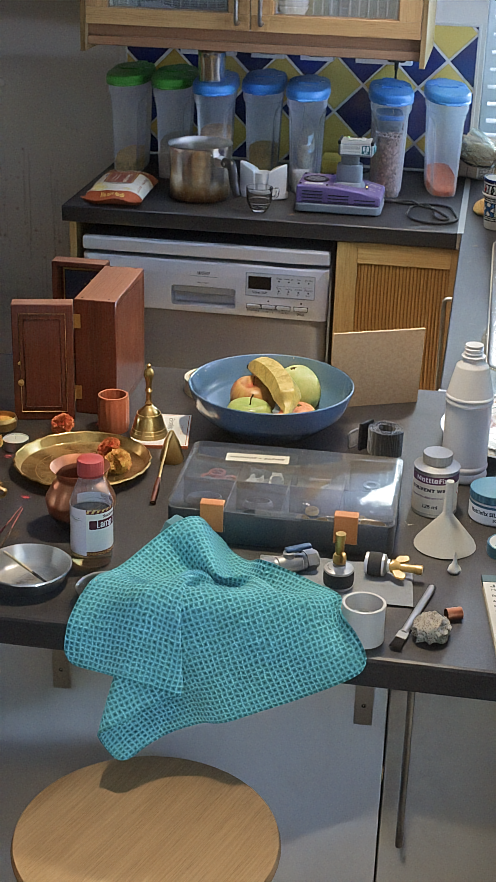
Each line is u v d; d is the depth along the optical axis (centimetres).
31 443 205.3
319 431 208.8
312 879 199.4
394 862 195.8
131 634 160.6
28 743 198.6
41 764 199.7
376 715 187.0
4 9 384.3
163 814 172.6
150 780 178.4
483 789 188.7
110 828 170.0
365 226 327.4
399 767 189.6
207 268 337.8
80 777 178.2
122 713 162.6
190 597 161.0
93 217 337.6
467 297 280.0
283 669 159.7
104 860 164.7
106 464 184.0
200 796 175.8
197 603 160.6
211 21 336.5
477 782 188.4
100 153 395.4
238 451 198.3
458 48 367.3
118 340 216.4
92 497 176.8
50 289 413.9
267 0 332.4
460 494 197.4
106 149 394.6
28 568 171.0
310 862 198.3
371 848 195.6
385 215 336.9
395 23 329.5
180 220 334.2
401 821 188.3
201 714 164.7
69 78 388.6
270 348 344.2
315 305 336.6
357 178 336.5
